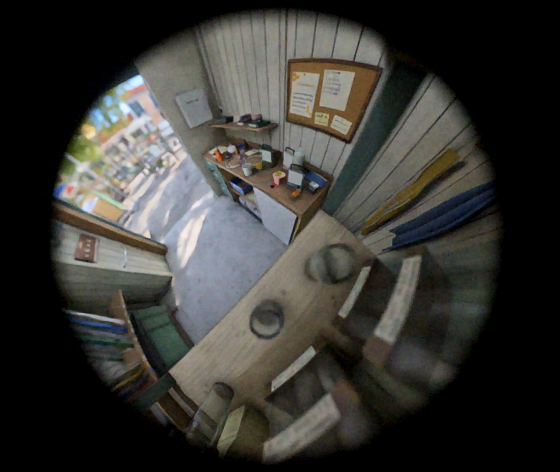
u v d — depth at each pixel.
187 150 0.940
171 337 0.819
